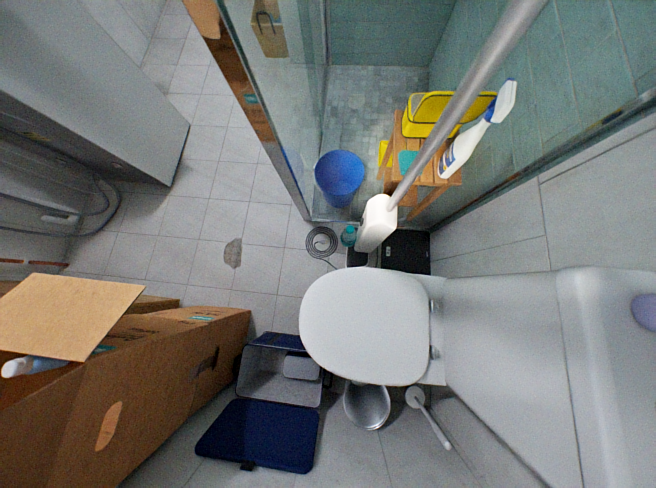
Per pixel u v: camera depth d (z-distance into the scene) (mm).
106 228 1203
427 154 278
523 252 518
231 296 1072
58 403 310
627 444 220
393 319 574
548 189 469
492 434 562
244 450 556
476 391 434
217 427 620
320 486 503
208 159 1275
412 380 542
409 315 575
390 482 533
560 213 438
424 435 722
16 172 978
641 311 239
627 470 216
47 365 455
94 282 461
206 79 1427
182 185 1242
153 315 741
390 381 544
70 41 746
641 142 325
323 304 595
